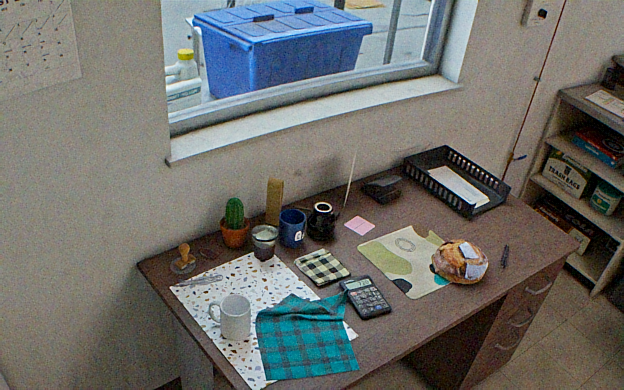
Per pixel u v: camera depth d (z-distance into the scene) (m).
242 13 1.709
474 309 1.547
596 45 2.236
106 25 1.030
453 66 1.835
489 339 1.926
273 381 1.338
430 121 1.940
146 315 1.771
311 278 1.569
